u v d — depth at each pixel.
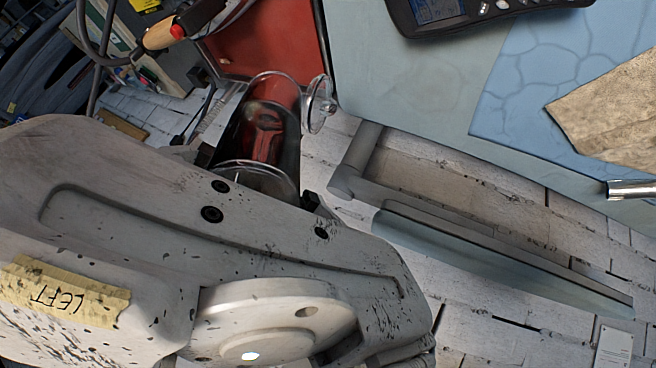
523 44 0.141
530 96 0.179
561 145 0.202
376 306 0.079
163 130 0.702
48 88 0.660
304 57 0.305
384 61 0.238
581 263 0.365
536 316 0.346
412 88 0.257
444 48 0.188
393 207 0.300
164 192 0.056
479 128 0.258
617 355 0.246
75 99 0.828
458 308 0.382
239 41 0.317
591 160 0.188
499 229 0.436
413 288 0.111
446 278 0.411
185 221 0.055
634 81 0.093
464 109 0.245
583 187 0.229
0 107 0.441
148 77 0.613
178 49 0.393
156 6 0.276
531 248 0.406
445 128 0.292
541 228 0.420
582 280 0.221
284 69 0.349
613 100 0.117
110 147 0.051
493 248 0.259
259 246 0.068
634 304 0.285
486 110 0.228
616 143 0.132
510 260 0.245
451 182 0.496
